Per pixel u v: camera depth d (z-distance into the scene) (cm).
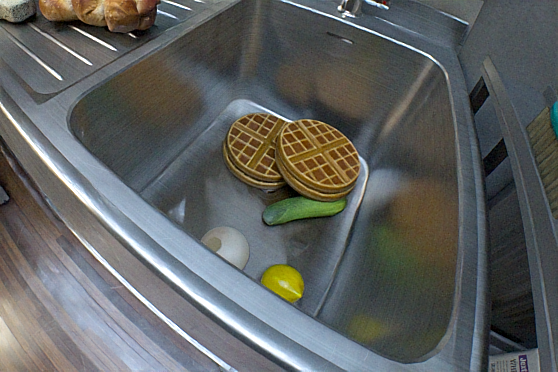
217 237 36.8
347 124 54.3
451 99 28.7
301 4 52.1
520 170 14.3
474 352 7.7
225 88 63.5
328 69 53.0
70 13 43.1
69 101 29.9
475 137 22.6
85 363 59.9
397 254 22.8
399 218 27.5
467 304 10.4
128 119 39.2
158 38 40.7
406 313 14.9
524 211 11.8
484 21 34.2
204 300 14.5
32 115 28.0
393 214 29.8
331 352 10.9
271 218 42.2
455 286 11.9
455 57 37.0
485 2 33.0
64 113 28.4
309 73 56.4
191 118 55.2
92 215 19.7
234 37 57.2
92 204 20.1
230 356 21.7
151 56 38.1
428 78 38.0
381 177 42.4
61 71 35.4
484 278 11.2
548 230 8.7
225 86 63.1
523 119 19.0
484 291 10.4
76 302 76.1
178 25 43.9
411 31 44.6
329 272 35.9
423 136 33.0
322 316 29.0
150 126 44.5
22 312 70.8
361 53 46.9
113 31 39.6
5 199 103.6
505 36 31.8
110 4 38.4
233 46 58.5
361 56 47.1
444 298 12.1
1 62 36.3
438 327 10.6
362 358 10.1
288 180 45.3
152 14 43.7
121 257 25.9
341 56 50.0
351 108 52.4
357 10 47.1
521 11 28.1
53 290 78.7
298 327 12.5
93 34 43.2
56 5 43.0
